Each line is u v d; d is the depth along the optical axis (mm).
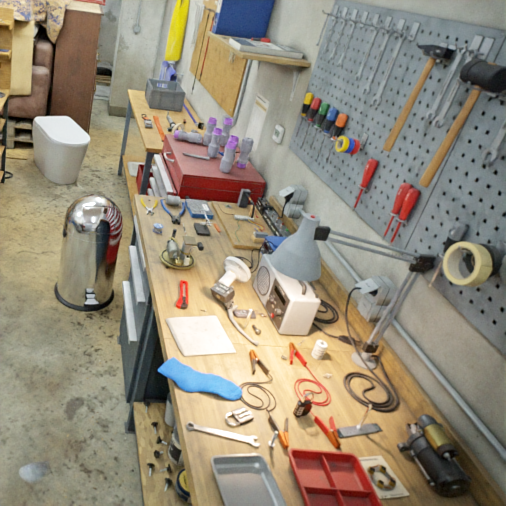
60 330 2764
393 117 1577
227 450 1181
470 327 1229
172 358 1421
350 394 1393
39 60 4816
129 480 2025
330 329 1653
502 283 1139
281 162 2386
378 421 1324
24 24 4504
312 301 1532
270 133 2548
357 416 1330
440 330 1321
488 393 1162
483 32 1262
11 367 2477
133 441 2191
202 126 3676
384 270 1568
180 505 1759
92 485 1985
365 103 1757
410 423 1333
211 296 1730
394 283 1517
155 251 1949
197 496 1068
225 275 1780
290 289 1569
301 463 1173
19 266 3257
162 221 2184
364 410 1352
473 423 1193
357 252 1717
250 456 1138
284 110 2410
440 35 1409
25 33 4529
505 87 1137
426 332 1369
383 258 1579
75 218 2746
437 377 1292
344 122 1834
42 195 4226
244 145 2582
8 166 4673
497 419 1132
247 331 1586
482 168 1224
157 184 2812
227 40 2513
